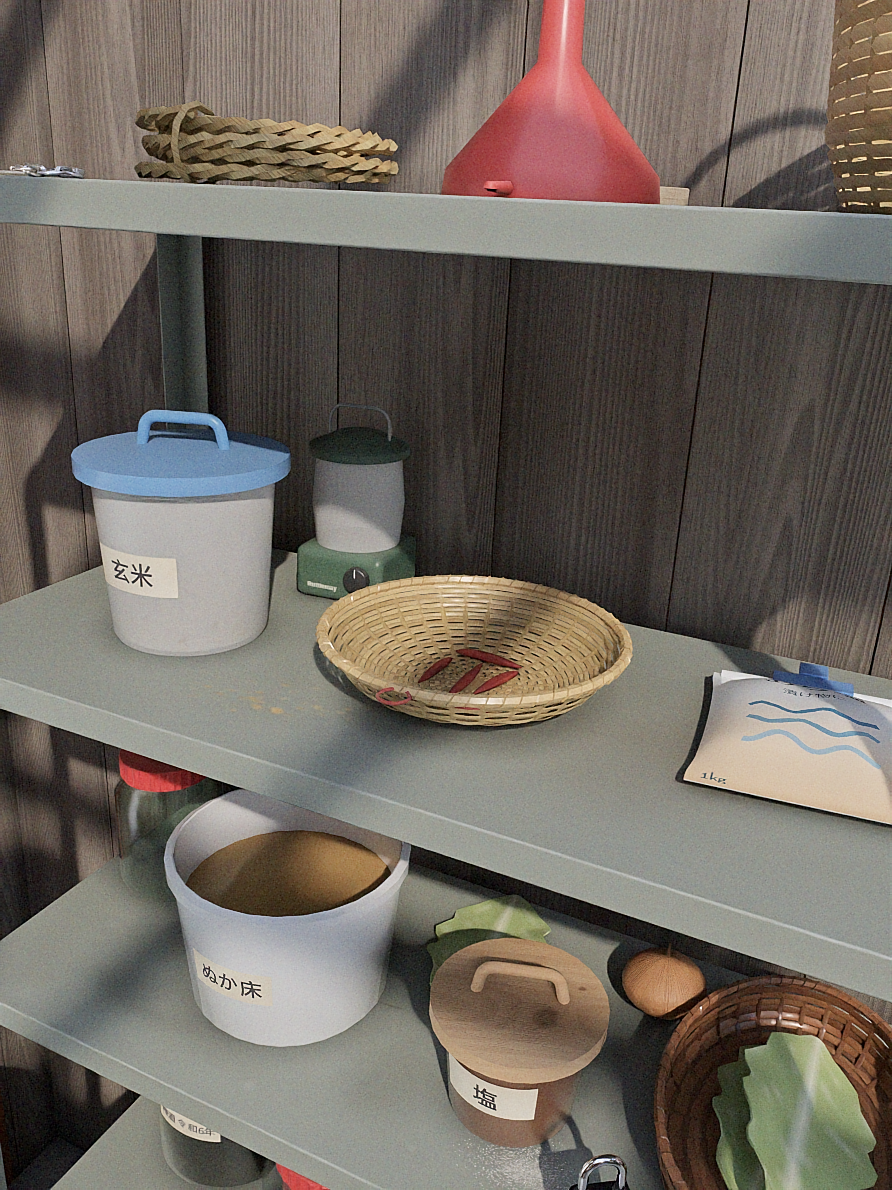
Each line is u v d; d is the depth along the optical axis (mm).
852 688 794
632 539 948
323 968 864
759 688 752
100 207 611
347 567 948
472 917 1069
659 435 907
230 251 1044
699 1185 785
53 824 1468
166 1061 879
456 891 1112
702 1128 837
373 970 913
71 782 1421
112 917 1048
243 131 691
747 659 884
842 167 547
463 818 638
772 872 599
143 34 1012
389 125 929
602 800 664
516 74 866
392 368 1003
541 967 810
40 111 1095
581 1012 808
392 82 916
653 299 873
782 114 788
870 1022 957
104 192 606
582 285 896
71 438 1221
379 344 1002
